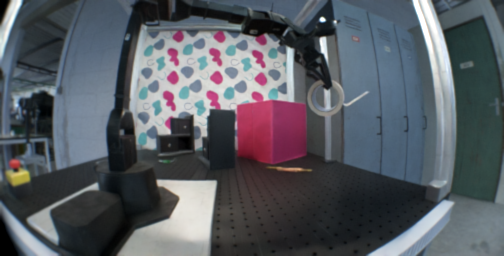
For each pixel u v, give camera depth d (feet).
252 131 2.725
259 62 3.995
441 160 0.888
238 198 1.226
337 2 3.309
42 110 8.479
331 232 0.752
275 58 4.117
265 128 2.516
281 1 4.725
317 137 4.101
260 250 0.635
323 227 0.809
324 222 0.861
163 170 1.788
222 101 3.704
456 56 4.229
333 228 0.787
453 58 4.383
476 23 2.973
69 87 2.681
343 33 3.272
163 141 2.627
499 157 2.449
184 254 0.496
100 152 3.039
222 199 1.188
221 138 2.078
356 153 3.188
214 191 1.239
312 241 0.693
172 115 3.360
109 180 0.602
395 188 1.178
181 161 2.354
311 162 2.437
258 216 0.961
